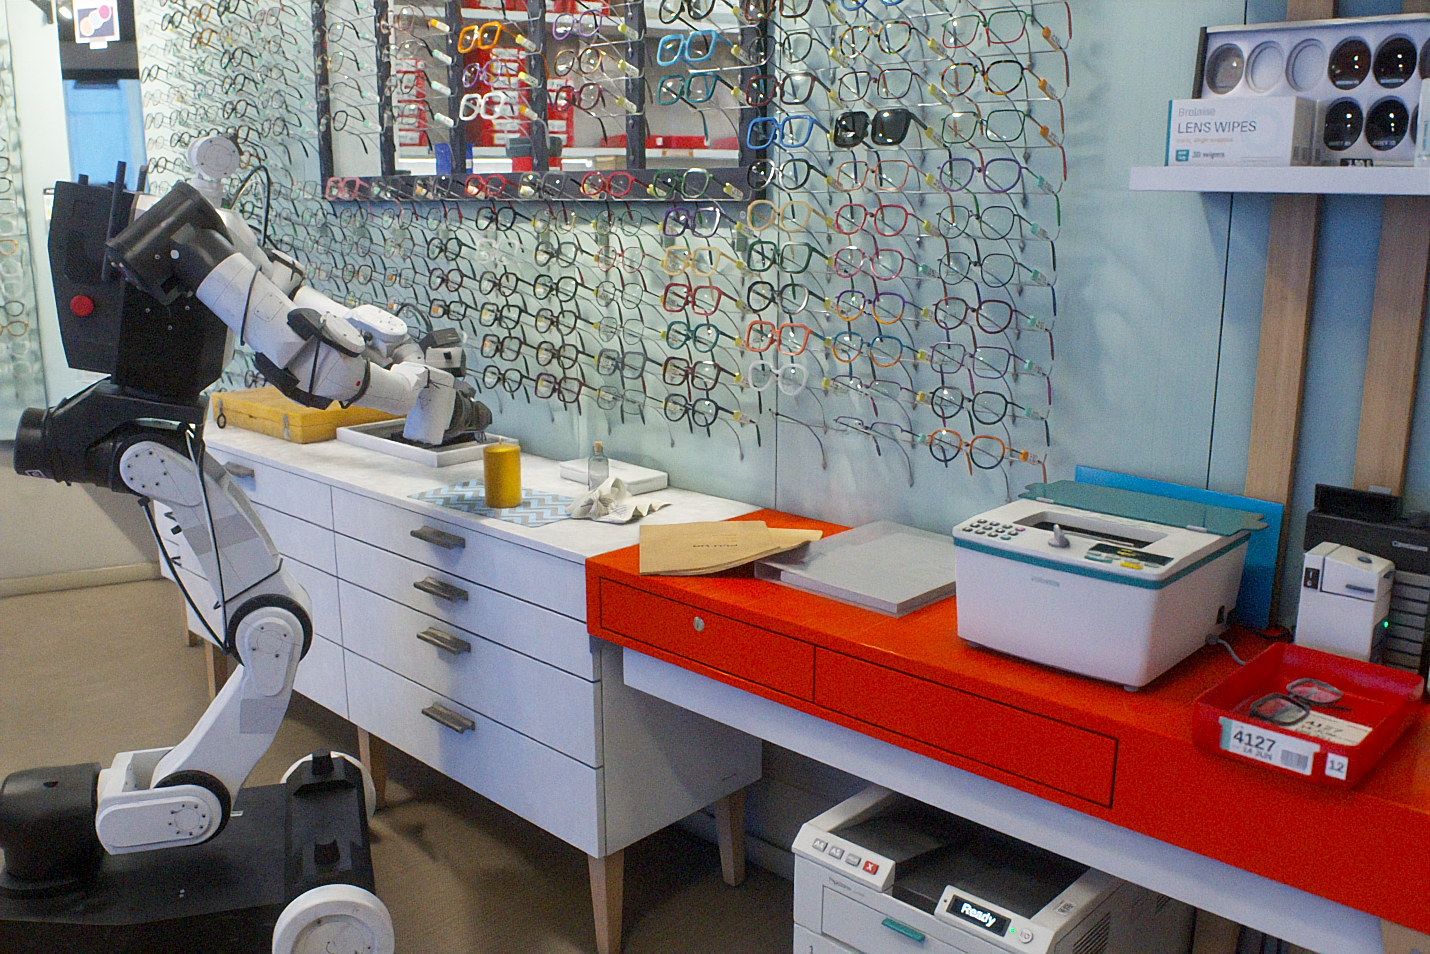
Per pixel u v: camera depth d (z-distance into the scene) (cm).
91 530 417.2
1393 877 114.5
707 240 218.9
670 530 206.2
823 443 211.8
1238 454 162.2
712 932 223.5
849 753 166.3
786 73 199.4
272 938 203.1
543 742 211.1
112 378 189.6
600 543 200.5
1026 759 141.7
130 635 373.2
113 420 192.8
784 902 233.2
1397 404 145.5
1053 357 177.6
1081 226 172.3
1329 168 128.7
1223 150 137.8
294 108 297.3
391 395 190.5
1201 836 127.9
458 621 223.3
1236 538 150.2
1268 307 154.3
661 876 242.2
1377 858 115.3
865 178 180.2
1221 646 154.2
